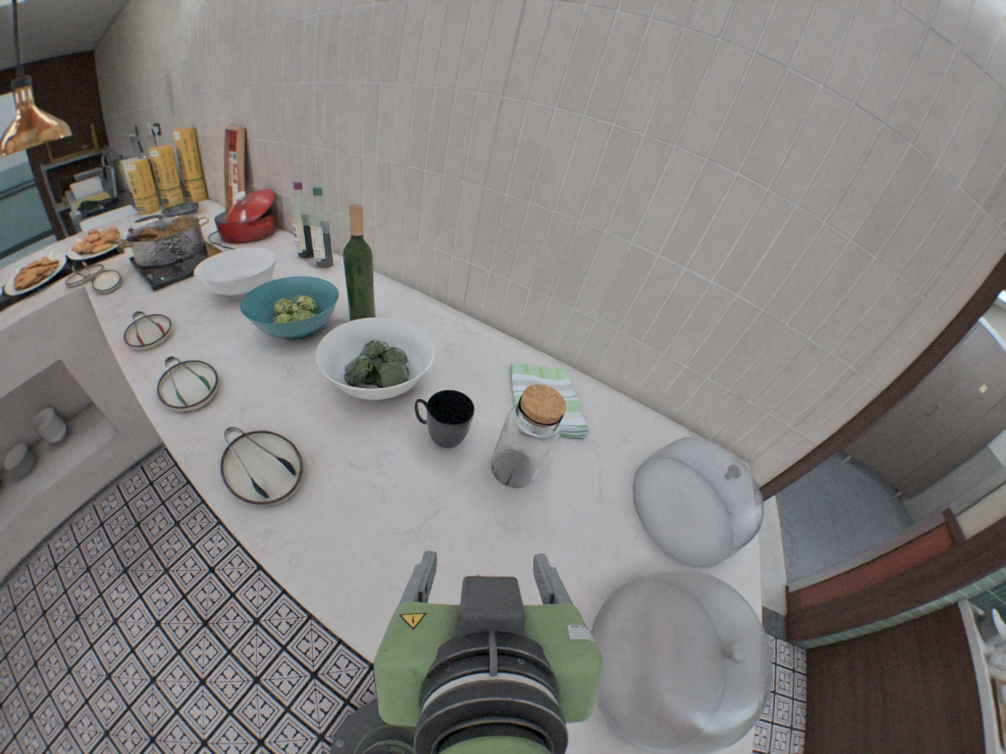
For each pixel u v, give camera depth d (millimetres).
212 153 1059
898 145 272
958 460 1761
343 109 695
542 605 162
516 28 441
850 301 455
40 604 444
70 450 733
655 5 332
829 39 238
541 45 449
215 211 1169
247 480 419
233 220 935
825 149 348
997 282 249
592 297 731
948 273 314
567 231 665
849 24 205
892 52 191
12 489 496
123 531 816
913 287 370
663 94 426
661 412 821
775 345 582
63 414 774
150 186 988
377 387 623
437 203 765
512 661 109
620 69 428
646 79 421
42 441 679
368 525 439
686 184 502
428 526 464
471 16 449
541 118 542
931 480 2022
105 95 1327
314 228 850
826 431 611
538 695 95
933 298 352
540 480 578
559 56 452
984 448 1524
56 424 691
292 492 423
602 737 295
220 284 633
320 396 585
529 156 600
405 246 896
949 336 354
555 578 214
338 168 827
